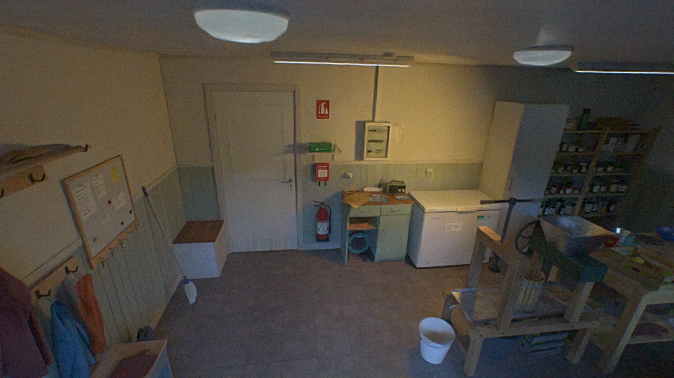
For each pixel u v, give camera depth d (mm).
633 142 3827
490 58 2475
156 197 2850
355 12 902
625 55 2023
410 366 2428
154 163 2830
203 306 2990
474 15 896
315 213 3873
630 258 2237
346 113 3458
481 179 3989
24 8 1009
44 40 1617
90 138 1945
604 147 3803
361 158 3687
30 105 1520
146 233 2638
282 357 2473
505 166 3523
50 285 1579
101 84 2073
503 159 3553
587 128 3707
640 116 3984
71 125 1784
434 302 3142
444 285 3409
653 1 731
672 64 2745
